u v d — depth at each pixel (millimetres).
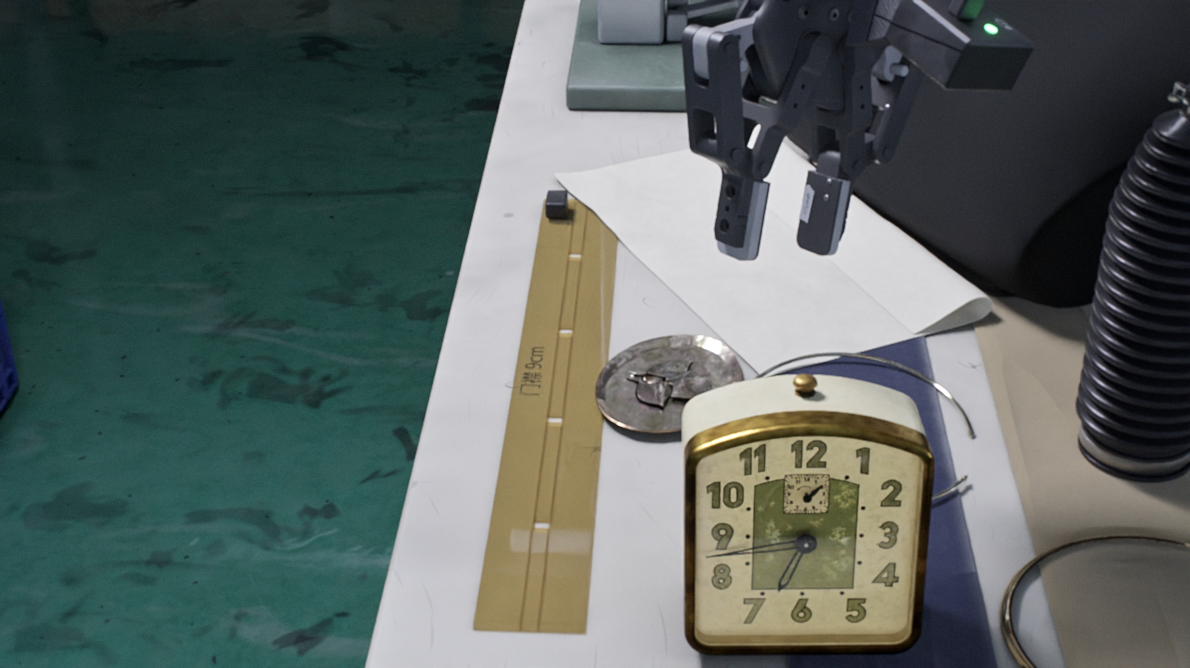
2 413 2262
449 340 966
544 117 1229
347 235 2685
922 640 745
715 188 1127
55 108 3118
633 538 811
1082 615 758
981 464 860
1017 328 970
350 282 2556
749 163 744
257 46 3370
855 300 997
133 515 2069
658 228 1079
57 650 1863
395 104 3121
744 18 734
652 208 1102
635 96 1228
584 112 1236
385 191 2816
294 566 1983
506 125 1217
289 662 1843
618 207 1099
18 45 3385
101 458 2172
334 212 2753
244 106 3119
